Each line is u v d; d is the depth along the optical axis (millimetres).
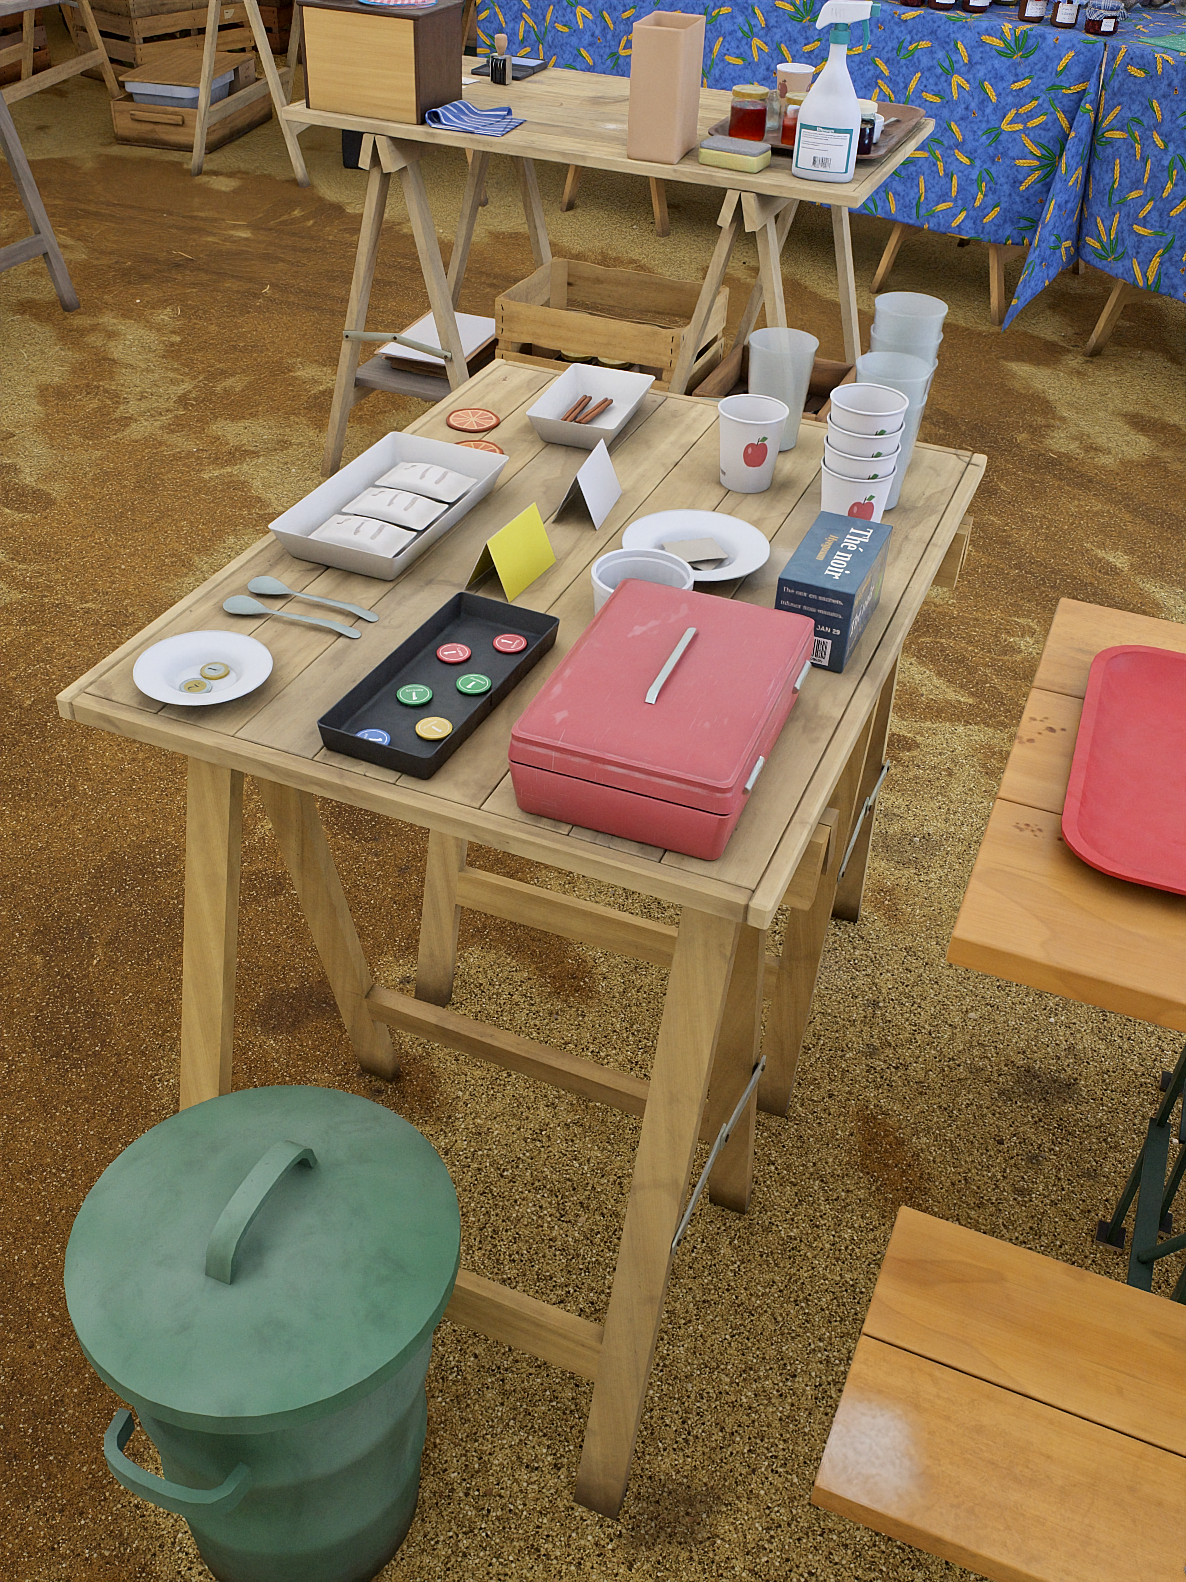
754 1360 1566
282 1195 1175
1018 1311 1092
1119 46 3528
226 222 4608
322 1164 1203
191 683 1183
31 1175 1718
